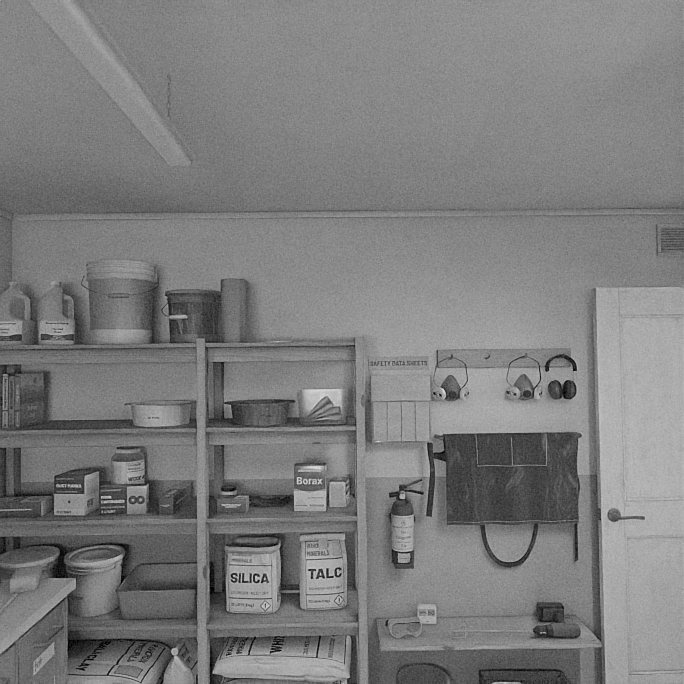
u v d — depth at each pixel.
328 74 1.539
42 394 2.785
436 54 1.444
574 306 2.977
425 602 2.926
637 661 2.792
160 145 1.471
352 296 2.969
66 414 2.939
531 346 2.969
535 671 2.858
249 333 2.959
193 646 2.721
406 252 2.979
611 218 2.993
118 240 2.968
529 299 2.977
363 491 2.523
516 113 1.800
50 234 2.966
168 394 2.947
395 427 2.864
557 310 2.976
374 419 2.865
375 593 2.925
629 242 2.990
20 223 2.967
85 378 2.946
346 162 2.233
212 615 2.590
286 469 2.940
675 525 2.810
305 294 2.968
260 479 2.938
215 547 2.858
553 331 2.973
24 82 1.564
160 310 2.959
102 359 2.595
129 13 1.259
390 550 2.932
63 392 2.943
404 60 1.471
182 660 2.592
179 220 2.974
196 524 2.577
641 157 2.215
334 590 2.632
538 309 2.975
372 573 2.928
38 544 2.919
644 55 1.460
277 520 2.517
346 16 1.279
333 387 2.955
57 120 1.813
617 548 2.794
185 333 2.631
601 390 2.814
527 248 2.984
